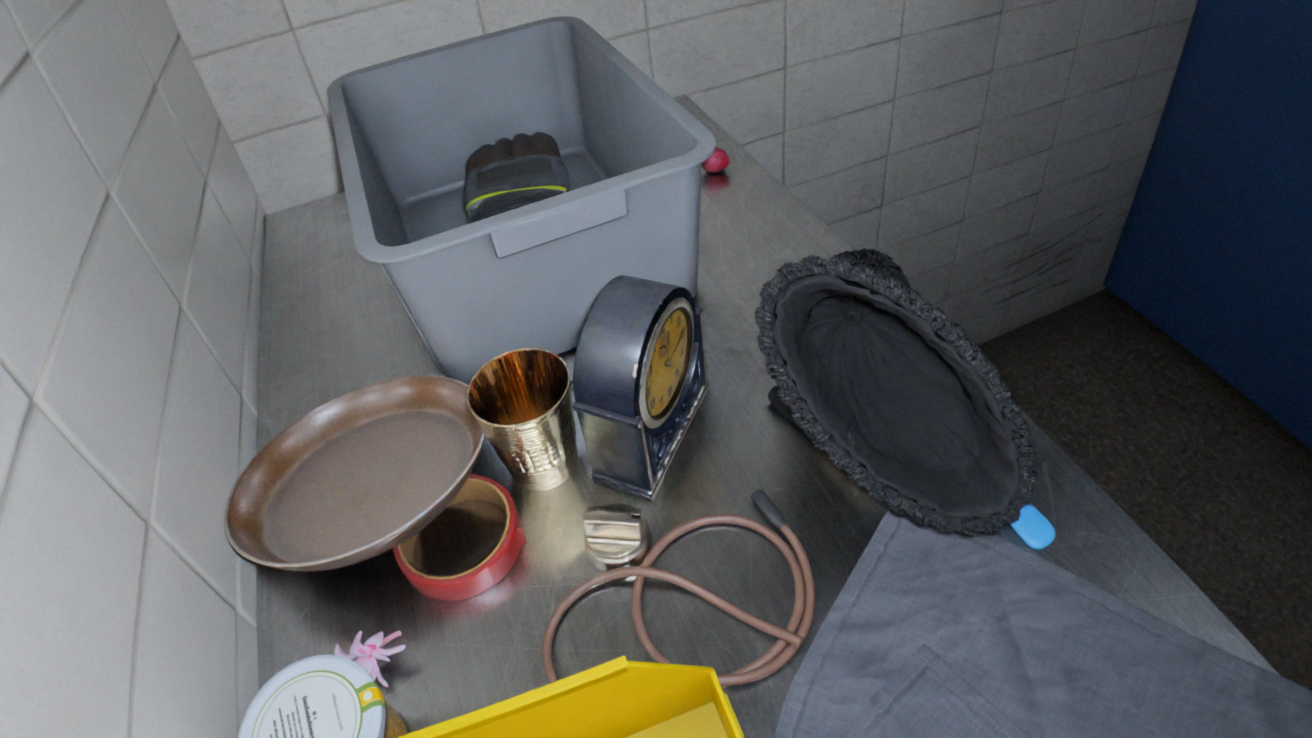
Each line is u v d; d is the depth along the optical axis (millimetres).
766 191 834
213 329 607
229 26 776
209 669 401
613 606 477
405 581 503
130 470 396
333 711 374
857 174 1304
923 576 470
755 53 1072
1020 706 400
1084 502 497
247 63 807
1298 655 1154
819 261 426
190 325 561
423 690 443
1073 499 500
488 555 487
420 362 672
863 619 452
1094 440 1576
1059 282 1816
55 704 260
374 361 679
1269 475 1446
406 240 799
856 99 1200
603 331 478
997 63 1279
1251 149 1391
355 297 756
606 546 490
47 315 360
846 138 1242
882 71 1187
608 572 485
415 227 839
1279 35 1254
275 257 829
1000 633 435
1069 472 517
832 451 440
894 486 440
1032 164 1488
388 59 871
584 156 927
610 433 501
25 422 314
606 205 558
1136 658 410
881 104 1229
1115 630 425
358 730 365
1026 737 384
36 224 373
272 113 851
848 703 414
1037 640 428
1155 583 445
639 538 488
